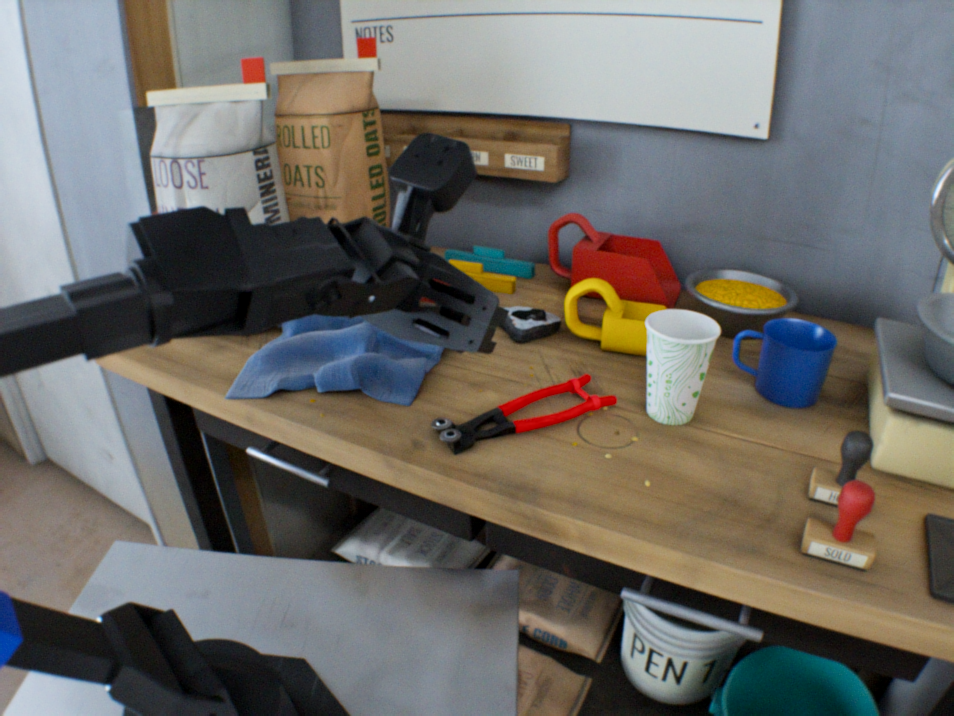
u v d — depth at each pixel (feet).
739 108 2.829
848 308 3.024
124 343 0.924
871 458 1.978
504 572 2.111
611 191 3.400
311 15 3.790
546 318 2.887
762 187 2.995
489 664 1.782
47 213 4.394
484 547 4.655
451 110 3.575
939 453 1.811
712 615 1.834
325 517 5.550
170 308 0.967
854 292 2.975
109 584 2.008
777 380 2.301
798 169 2.868
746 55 2.702
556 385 2.428
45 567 5.319
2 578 5.138
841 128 2.682
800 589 1.553
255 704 1.371
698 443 2.150
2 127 4.276
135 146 3.173
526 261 3.779
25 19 3.318
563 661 3.836
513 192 3.690
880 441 1.914
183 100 2.632
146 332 0.945
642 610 3.314
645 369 2.615
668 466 2.044
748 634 1.768
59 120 3.466
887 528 1.719
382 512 4.822
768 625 1.891
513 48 3.235
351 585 2.059
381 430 2.255
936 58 2.328
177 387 2.625
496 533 2.310
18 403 6.393
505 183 3.688
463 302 1.445
